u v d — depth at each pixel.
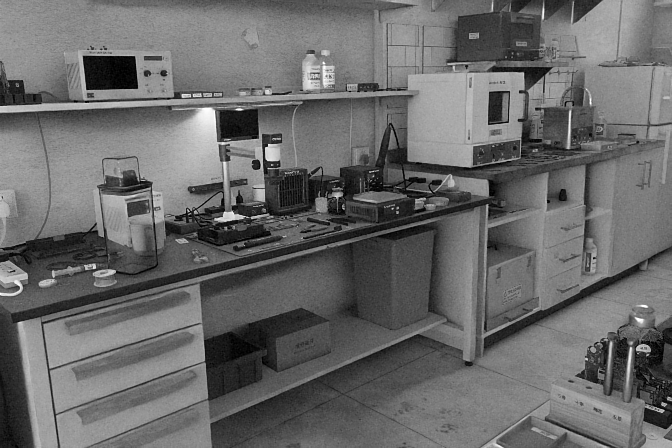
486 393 2.469
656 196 3.859
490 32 3.053
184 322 1.694
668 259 4.209
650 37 4.862
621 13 4.441
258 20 2.412
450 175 2.751
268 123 2.518
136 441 1.612
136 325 1.598
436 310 2.948
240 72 2.393
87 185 2.061
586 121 3.424
